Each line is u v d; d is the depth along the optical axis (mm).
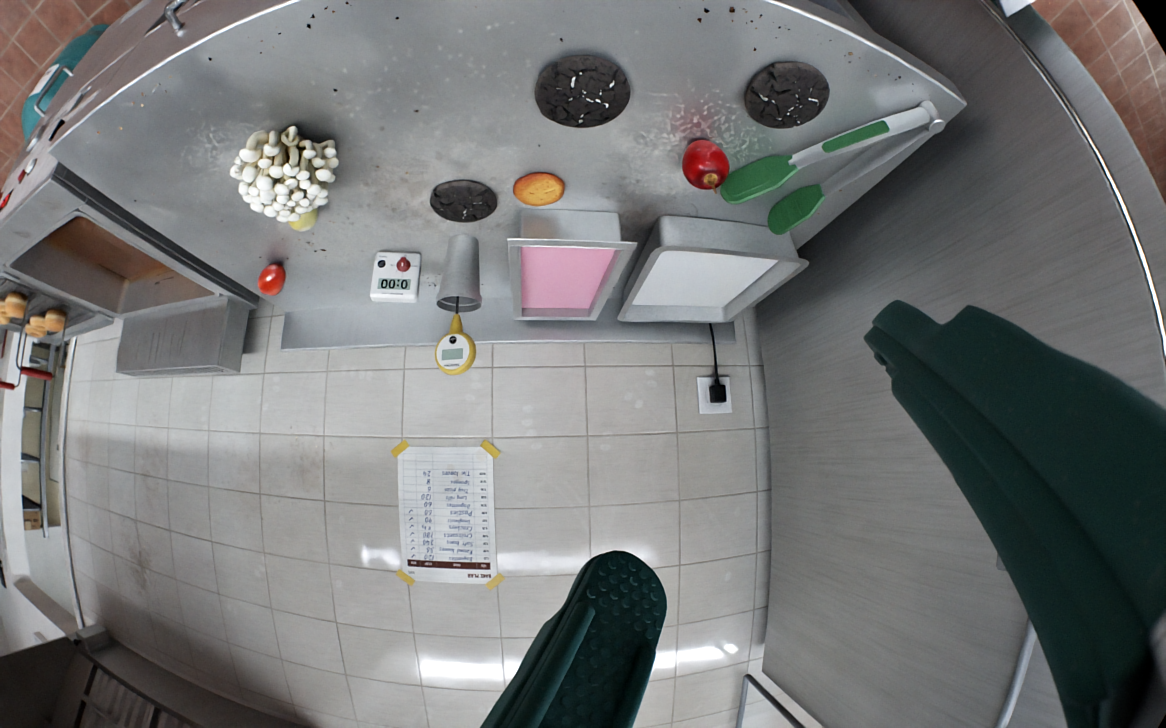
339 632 693
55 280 363
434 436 789
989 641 202
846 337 530
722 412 831
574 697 68
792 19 190
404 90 277
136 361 612
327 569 719
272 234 471
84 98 181
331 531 735
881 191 405
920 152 314
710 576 776
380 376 801
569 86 278
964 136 238
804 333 646
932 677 263
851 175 342
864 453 486
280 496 736
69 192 198
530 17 217
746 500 810
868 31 189
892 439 429
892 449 427
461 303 593
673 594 765
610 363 840
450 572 741
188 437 732
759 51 232
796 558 638
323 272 625
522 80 284
